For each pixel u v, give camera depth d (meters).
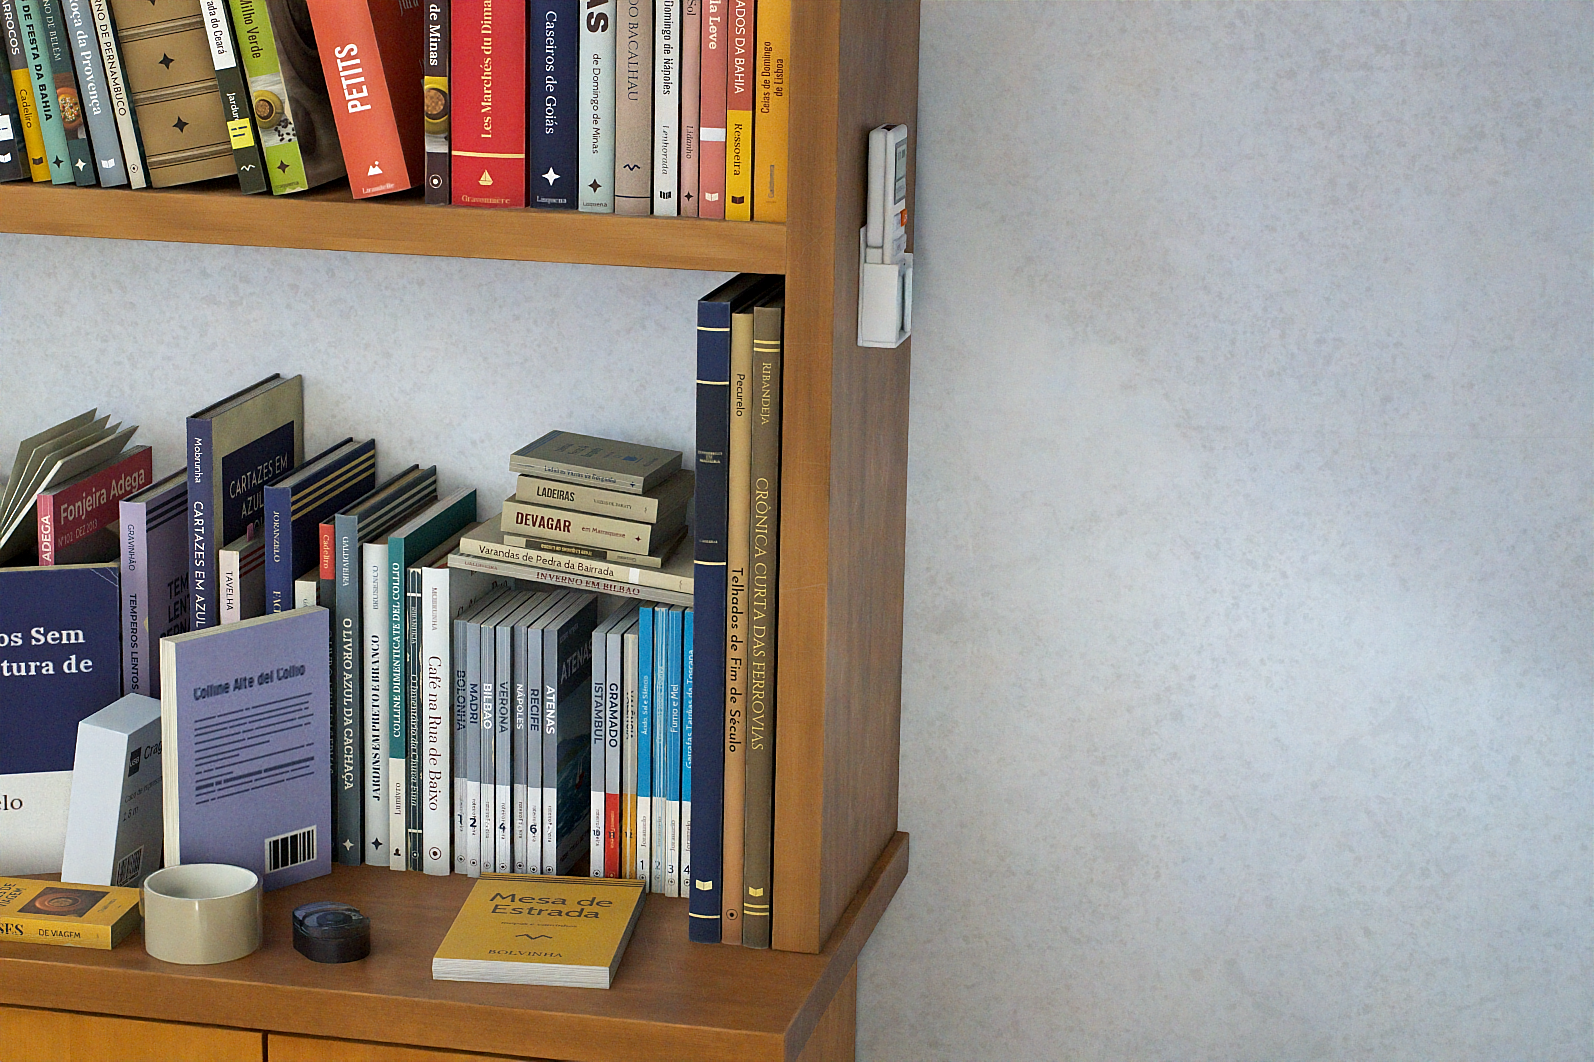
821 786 2.505
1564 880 2.716
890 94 2.578
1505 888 2.727
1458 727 2.708
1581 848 2.708
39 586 2.605
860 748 2.638
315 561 2.719
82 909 2.542
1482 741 2.706
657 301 2.771
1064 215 2.687
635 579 2.615
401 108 2.512
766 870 2.532
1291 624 2.718
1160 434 2.708
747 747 2.516
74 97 2.536
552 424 2.812
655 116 2.453
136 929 2.558
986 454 2.741
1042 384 2.720
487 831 2.673
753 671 2.500
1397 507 2.681
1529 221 2.614
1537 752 2.699
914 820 2.819
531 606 2.696
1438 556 2.683
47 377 2.897
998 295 2.712
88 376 2.889
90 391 2.892
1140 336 2.695
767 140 2.436
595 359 2.793
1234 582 2.721
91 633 2.627
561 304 2.789
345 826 2.702
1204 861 2.775
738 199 2.446
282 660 2.617
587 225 2.464
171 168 2.539
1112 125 2.665
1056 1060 2.837
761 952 2.537
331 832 2.710
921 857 2.825
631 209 2.466
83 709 2.644
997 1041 2.845
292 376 2.851
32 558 2.830
